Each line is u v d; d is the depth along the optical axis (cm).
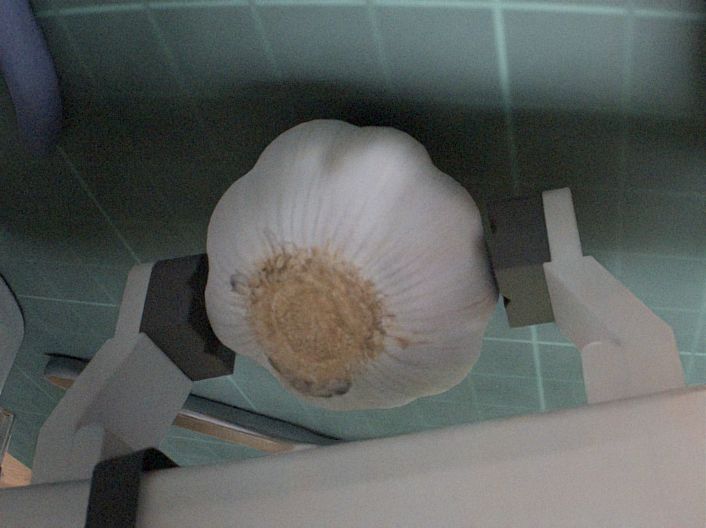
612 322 11.3
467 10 11.3
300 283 11.0
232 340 11.6
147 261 17.6
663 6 11.0
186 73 12.5
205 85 12.7
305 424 25.4
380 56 12.1
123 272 18.2
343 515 9.0
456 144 13.7
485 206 15.1
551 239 12.4
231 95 12.9
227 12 11.4
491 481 9.2
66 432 10.6
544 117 13.0
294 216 10.8
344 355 11.5
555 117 13.0
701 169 13.8
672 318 18.1
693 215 14.9
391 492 9.1
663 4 11.0
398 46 11.9
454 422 24.1
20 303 20.1
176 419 24.2
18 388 26.0
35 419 28.8
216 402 24.4
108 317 20.3
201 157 14.4
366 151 11.4
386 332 11.3
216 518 9.0
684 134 13.1
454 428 9.8
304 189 11.0
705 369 20.0
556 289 12.3
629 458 9.3
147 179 15.0
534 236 12.5
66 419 10.8
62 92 12.9
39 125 12.5
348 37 11.8
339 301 11.2
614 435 9.5
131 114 13.4
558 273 12.0
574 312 12.3
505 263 12.2
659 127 13.0
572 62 12.0
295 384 11.7
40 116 12.3
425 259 11.5
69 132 13.8
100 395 11.1
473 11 11.3
